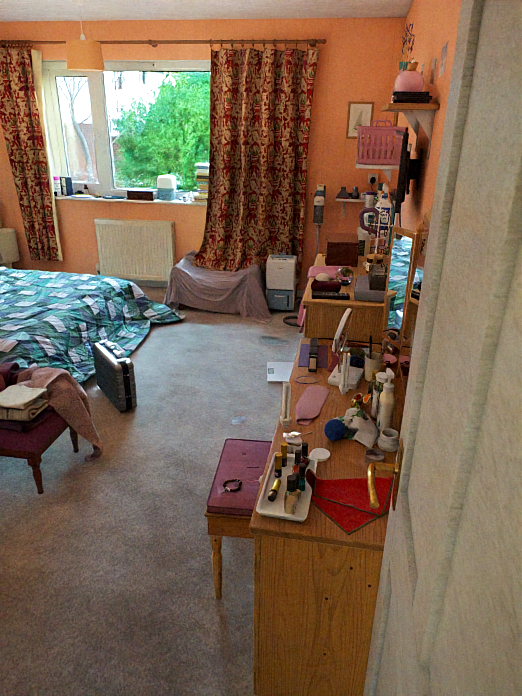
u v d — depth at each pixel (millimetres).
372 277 2282
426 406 871
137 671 1692
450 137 774
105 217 5288
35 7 4063
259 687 1529
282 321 4617
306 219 4955
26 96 4820
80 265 5547
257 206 4827
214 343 4145
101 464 2689
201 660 1730
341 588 1321
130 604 1923
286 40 4286
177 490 2512
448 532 596
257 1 3713
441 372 766
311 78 4325
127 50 4637
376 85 4415
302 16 4233
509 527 426
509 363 461
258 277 4714
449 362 716
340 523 1287
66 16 4416
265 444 2080
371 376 1977
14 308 3605
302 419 1724
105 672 1687
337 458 1537
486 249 518
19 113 4824
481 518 506
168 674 1685
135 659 1729
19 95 4781
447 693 579
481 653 471
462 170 736
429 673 678
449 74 1798
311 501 1359
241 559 2127
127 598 1947
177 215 5153
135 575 2045
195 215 5122
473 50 709
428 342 883
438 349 805
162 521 2319
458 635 554
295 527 1275
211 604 1929
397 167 2300
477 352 520
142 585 2002
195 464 2702
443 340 771
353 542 1241
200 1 3746
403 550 902
